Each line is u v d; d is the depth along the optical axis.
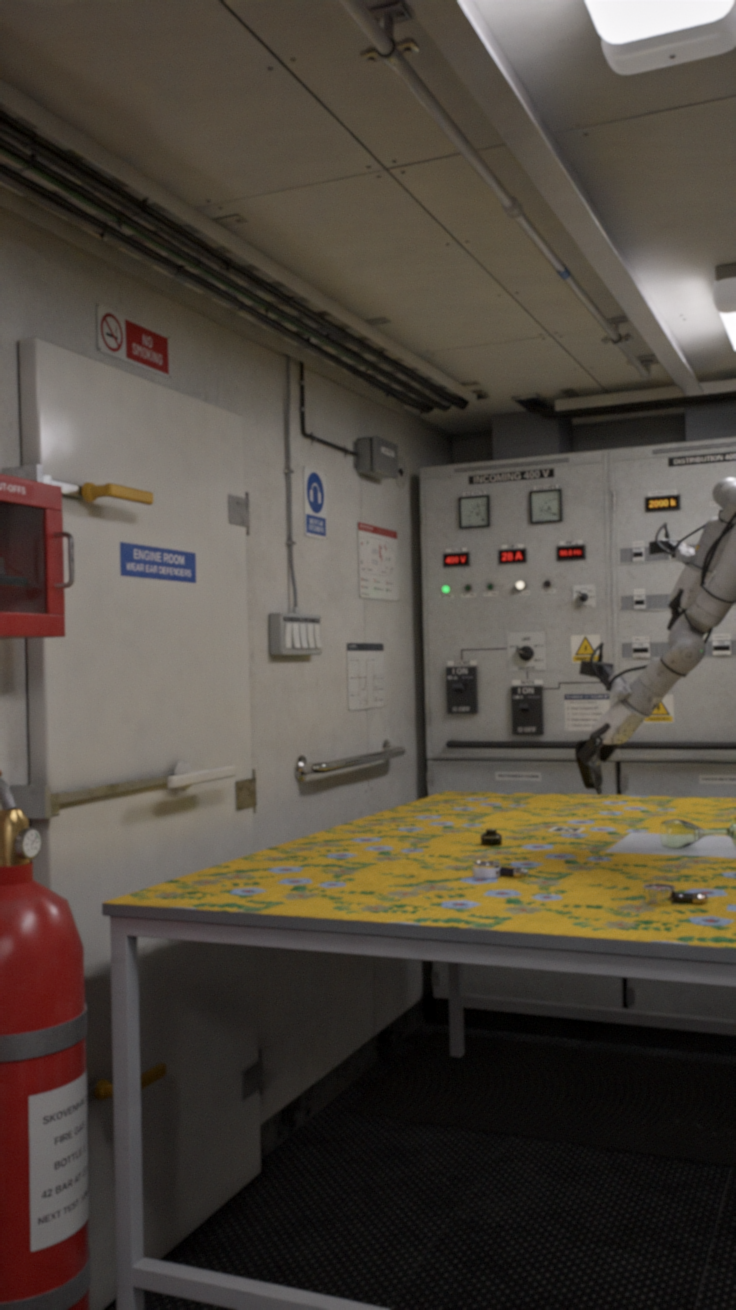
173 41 1.718
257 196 2.280
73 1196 1.978
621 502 3.947
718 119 2.012
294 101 1.904
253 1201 2.893
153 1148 2.578
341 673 3.685
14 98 1.778
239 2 1.625
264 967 3.172
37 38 1.704
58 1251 1.950
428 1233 2.710
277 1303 2.045
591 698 3.988
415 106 1.934
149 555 2.616
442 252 2.614
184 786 2.667
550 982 4.048
